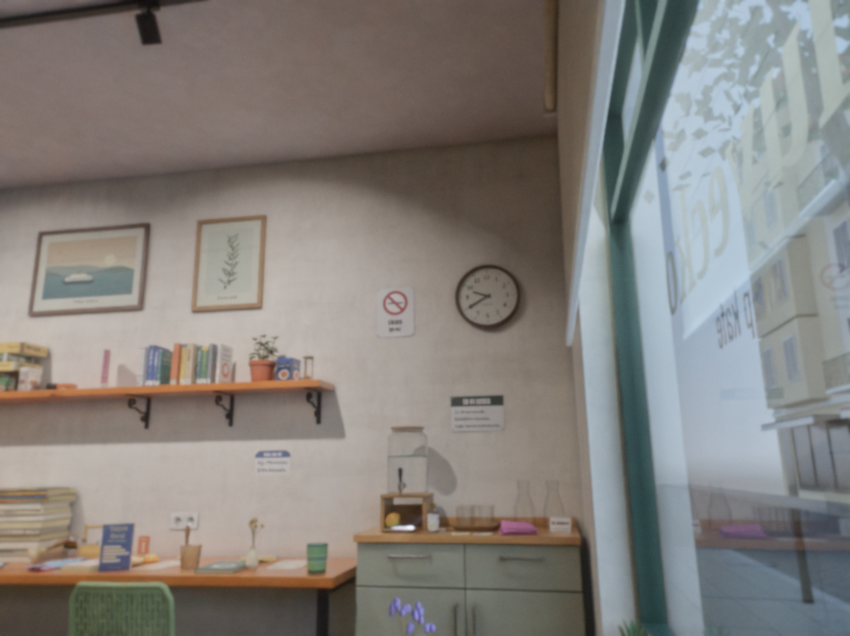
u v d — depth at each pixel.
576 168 1.317
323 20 2.529
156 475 3.403
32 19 2.500
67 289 3.750
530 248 3.284
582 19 0.991
